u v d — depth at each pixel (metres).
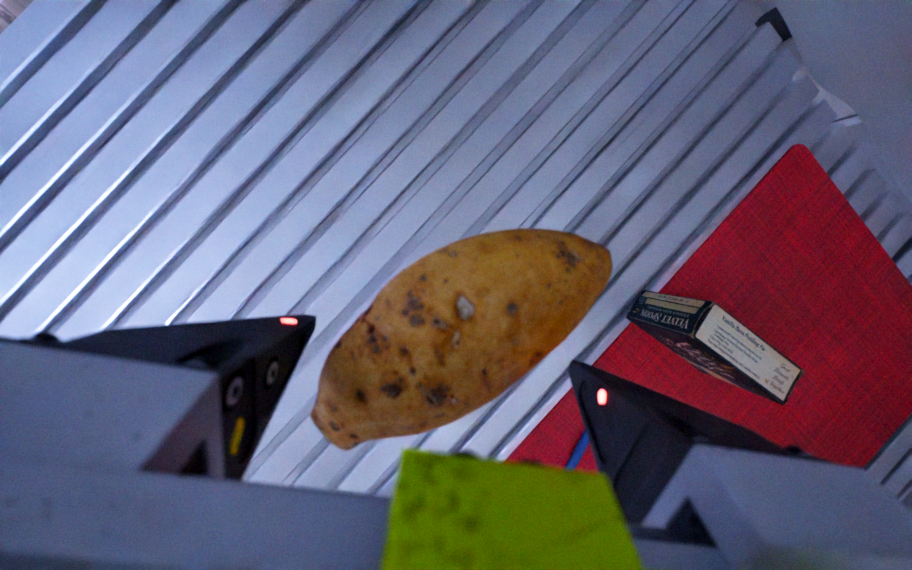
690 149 0.384
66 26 0.293
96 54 0.296
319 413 0.120
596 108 0.358
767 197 0.392
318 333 0.342
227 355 0.087
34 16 0.288
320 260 0.336
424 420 0.116
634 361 0.390
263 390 0.093
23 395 0.056
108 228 0.309
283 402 0.344
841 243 0.411
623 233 0.375
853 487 0.080
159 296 0.320
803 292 0.411
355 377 0.112
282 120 0.320
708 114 0.375
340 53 0.321
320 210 0.332
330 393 0.115
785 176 0.393
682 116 0.371
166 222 0.315
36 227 0.302
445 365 0.108
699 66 0.368
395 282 0.119
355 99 0.326
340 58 0.321
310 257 0.335
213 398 0.068
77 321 0.313
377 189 0.337
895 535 0.071
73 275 0.309
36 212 0.311
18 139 0.294
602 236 0.374
